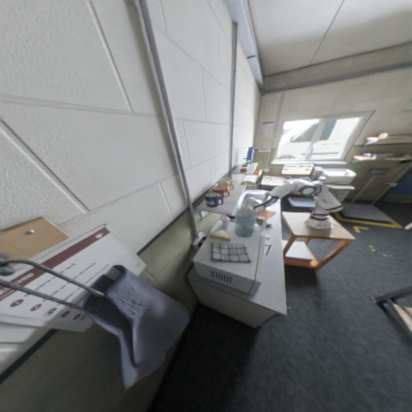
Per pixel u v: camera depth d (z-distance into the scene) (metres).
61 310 0.289
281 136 2.629
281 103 2.264
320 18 1.087
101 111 0.282
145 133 0.390
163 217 0.550
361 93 1.902
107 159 0.312
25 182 0.211
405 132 1.987
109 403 0.488
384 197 2.613
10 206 0.203
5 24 0.171
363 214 2.401
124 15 0.284
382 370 0.922
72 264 0.290
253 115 2.048
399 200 2.710
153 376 0.774
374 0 0.969
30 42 0.190
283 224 2.426
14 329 0.234
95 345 0.386
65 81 0.227
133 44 0.312
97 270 0.343
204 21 0.527
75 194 0.272
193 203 0.779
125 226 0.394
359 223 2.285
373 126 2.065
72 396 0.355
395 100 1.836
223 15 0.647
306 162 2.695
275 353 1.032
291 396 0.861
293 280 1.517
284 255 1.474
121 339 0.379
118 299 0.350
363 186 2.625
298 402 0.840
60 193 0.251
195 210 0.825
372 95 1.879
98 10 0.246
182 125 0.538
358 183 2.623
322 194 1.042
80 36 0.232
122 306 0.364
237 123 1.297
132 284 0.391
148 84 0.367
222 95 0.834
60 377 0.318
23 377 0.258
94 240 0.321
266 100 2.322
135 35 0.311
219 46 0.674
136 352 0.435
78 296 0.315
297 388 0.886
